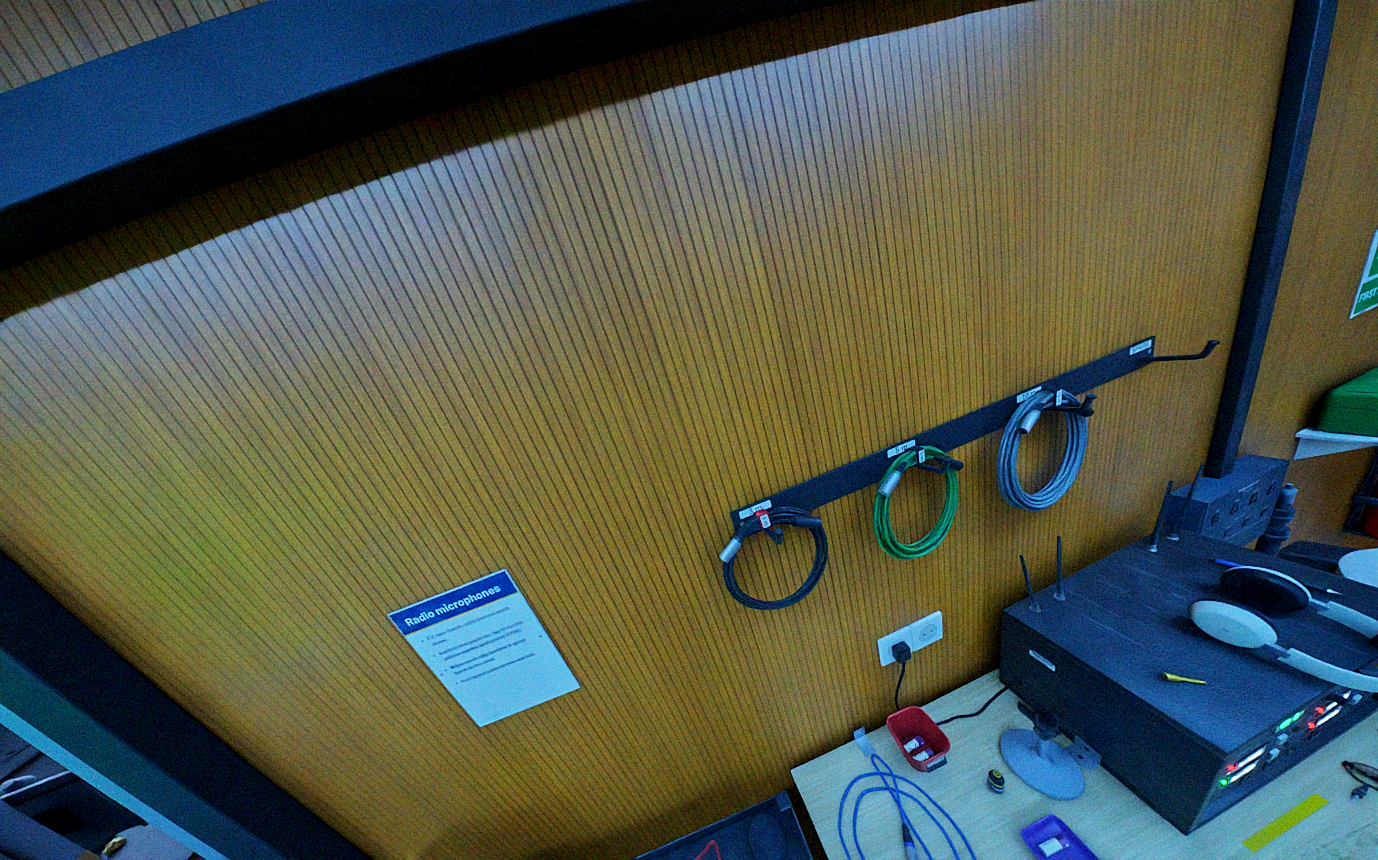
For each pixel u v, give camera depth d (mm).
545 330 429
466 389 431
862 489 588
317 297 374
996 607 756
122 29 284
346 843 604
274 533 436
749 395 502
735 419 509
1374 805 449
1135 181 517
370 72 285
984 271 514
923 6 397
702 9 335
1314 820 459
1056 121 467
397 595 491
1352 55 524
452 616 511
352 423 417
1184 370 659
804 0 362
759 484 547
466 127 355
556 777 656
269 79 274
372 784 582
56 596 405
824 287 477
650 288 437
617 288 430
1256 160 549
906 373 539
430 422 434
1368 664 435
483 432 450
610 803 707
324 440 416
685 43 368
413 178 360
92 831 1026
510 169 374
